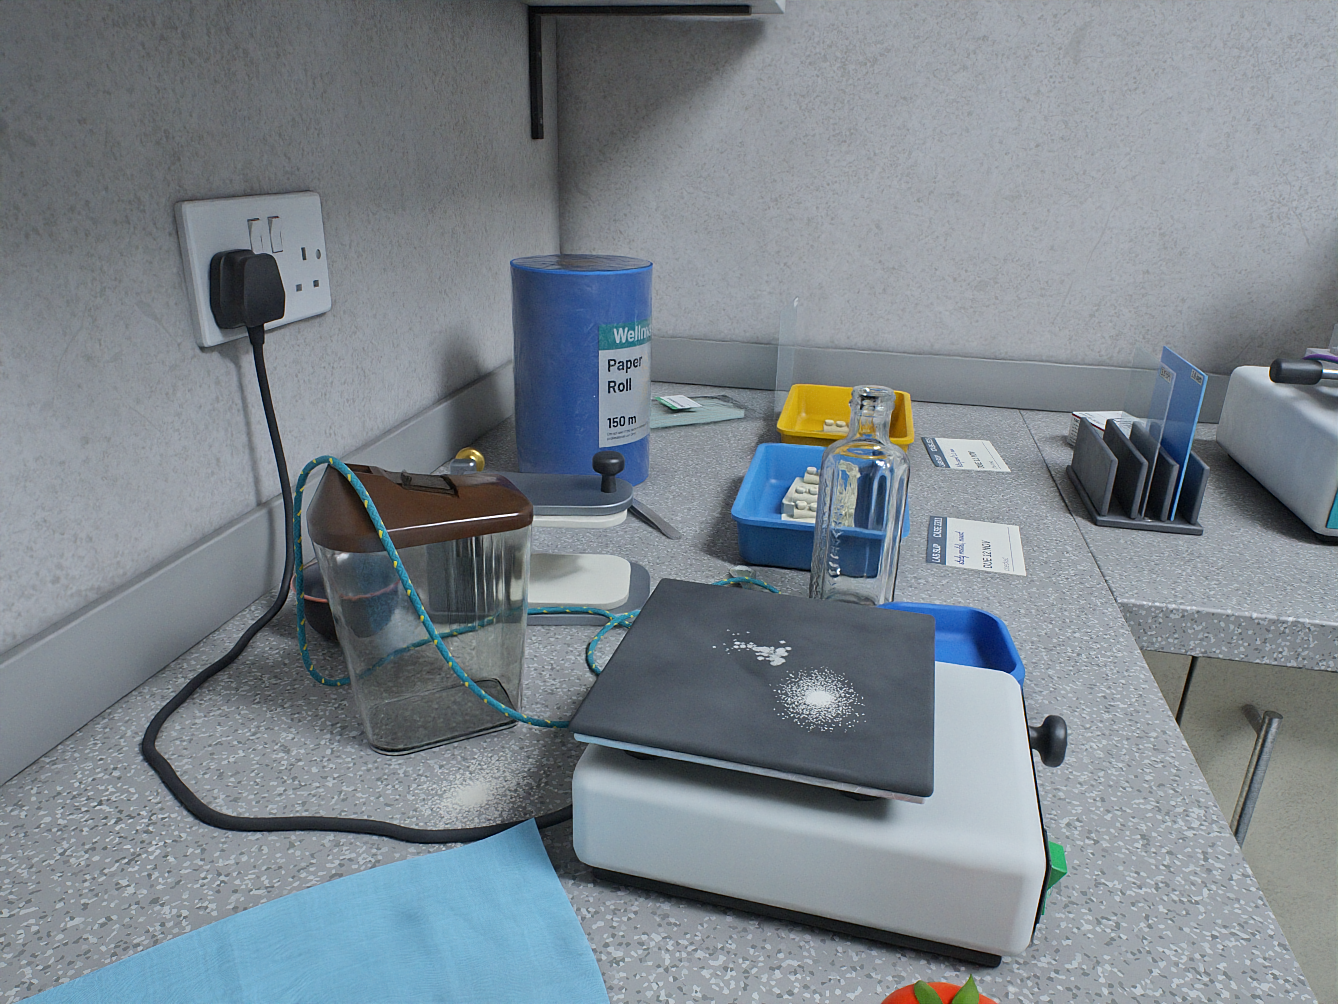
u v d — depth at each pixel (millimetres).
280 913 391
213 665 560
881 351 1190
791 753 362
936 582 704
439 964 369
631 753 393
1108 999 362
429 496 459
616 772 388
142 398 542
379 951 374
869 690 405
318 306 693
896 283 1163
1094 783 485
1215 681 732
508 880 410
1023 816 367
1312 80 999
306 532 702
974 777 388
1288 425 844
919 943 379
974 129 1084
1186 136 1042
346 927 385
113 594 526
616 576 669
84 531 510
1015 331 1153
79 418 499
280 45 632
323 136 691
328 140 698
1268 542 791
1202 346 1115
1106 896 412
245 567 634
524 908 396
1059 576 719
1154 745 517
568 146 1188
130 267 523
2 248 445
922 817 364
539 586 651
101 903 395
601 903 402
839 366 1202
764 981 366
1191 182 1057
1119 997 363
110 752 491
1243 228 1062
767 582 697
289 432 686
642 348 840
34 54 451
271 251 632
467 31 906
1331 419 790
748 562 725
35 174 459
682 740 369
